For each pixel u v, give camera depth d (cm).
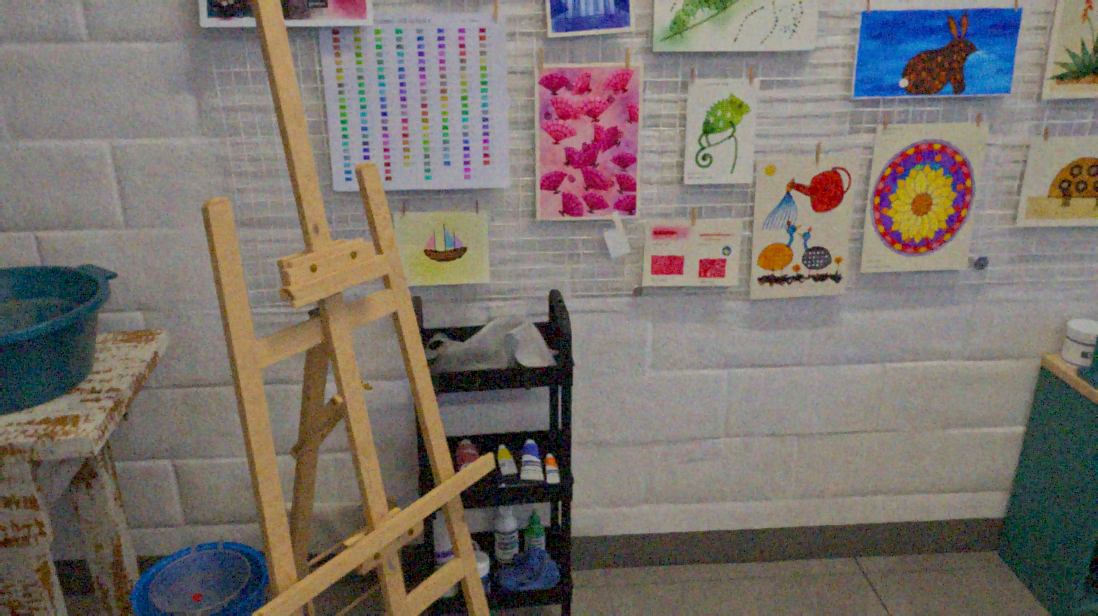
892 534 234.3
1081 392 200.2
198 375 203.3
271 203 189.0
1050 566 214.2
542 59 178.5
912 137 190.3
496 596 196.7
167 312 197.1
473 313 202.0
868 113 190.1
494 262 197.6
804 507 228.9
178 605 190.0
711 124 186.3
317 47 177.6
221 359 202.2
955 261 201.2
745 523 229.6
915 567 232.5
